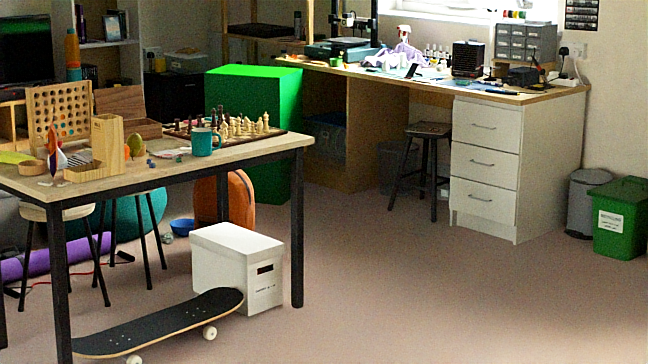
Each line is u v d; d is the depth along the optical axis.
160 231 5.038
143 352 3.665
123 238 4.813
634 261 4.651
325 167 5.783
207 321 3.733
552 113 4.859
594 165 5.143
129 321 3.711
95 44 6.350
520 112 4.669
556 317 4.007
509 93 4.739
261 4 6.844
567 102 4.939
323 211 5.390
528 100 4.663
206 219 4.584
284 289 4.279
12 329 3.857
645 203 4.602
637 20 4.810
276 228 5.097
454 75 5.254
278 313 4.026
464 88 4.913
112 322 3.927
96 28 6.604
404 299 4.181
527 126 4.721
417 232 5.051
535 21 5.054
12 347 3.700
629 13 4.834
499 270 4.525
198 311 3.824
